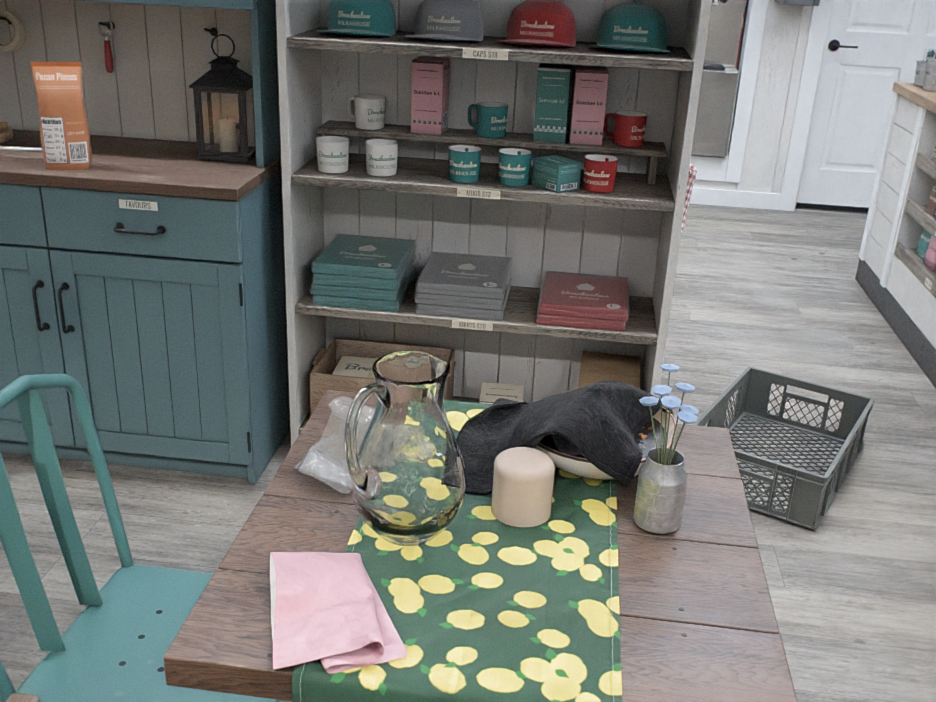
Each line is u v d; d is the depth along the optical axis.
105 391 2.669
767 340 3.899
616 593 1.147
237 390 2.605
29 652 2.088
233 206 2.400
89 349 2.623
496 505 1.273
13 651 2.088
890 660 2.178
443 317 2.620
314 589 1.098
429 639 1.059
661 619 1.110
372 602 1.089
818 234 5.357
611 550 1.227
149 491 2.690
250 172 2.521
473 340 2.965
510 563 1.193
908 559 2.541
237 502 2.658
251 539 1.218
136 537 2.489
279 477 1.356
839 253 5.043
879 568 2.499
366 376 2.845
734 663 1.046
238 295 2.494
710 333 3.943
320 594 1.099
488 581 1.158
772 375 3.184
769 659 1.054
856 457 3.009
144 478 2.751
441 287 2.597
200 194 2.380
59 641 1.433
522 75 2.638
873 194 4.479
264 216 2.613
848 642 2.228
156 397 2.655
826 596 2.382
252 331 2.600
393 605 1.110
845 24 5.450
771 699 0.998
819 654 2.187
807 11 5.380
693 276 4.600
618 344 2.908
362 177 2.521
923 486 2.890
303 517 1.268
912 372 3.665
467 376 3.015
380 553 1.201
